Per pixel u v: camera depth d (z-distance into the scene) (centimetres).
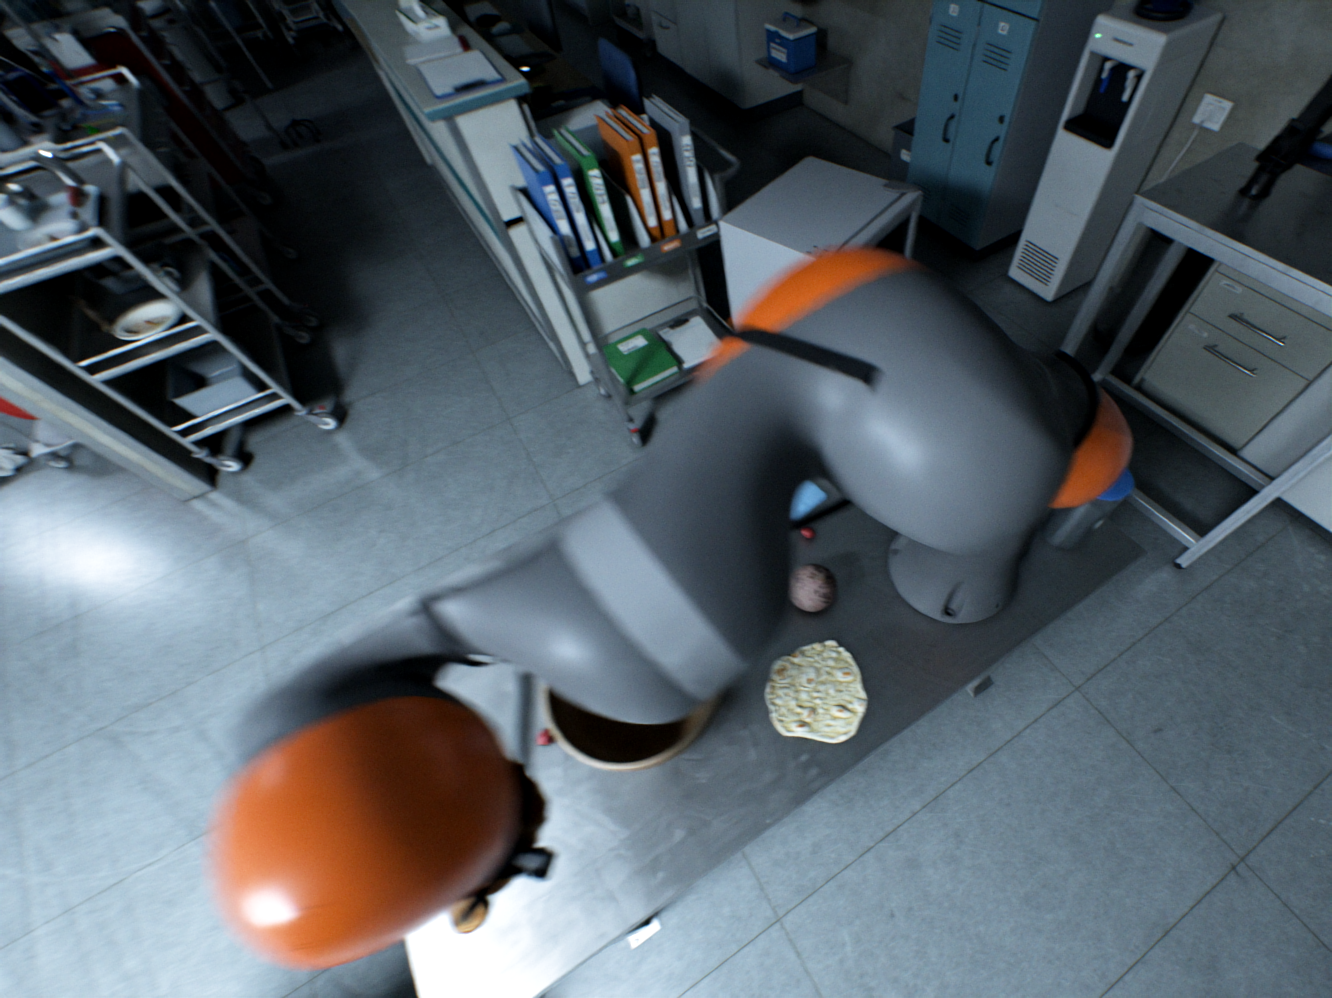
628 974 140.7
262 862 21.6
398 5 205.9
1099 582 95.3
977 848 150.4
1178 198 138.7
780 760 83.4
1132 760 159.4
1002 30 210.9
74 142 204.3
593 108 195.7
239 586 208.2
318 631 196.4
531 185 160.6
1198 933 138.2
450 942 74.0
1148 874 145.1
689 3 359.4
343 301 298.6
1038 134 240.4
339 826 22.3
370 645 29.0
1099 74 206.2
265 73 479.2
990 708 169.2
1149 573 189.1
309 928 21.4
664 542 25.4
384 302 295.9
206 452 225.6
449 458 235.3
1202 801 153.0
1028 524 30.4
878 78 322.3
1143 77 187.5
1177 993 132.6
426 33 182.2
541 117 194.7
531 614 25.4
